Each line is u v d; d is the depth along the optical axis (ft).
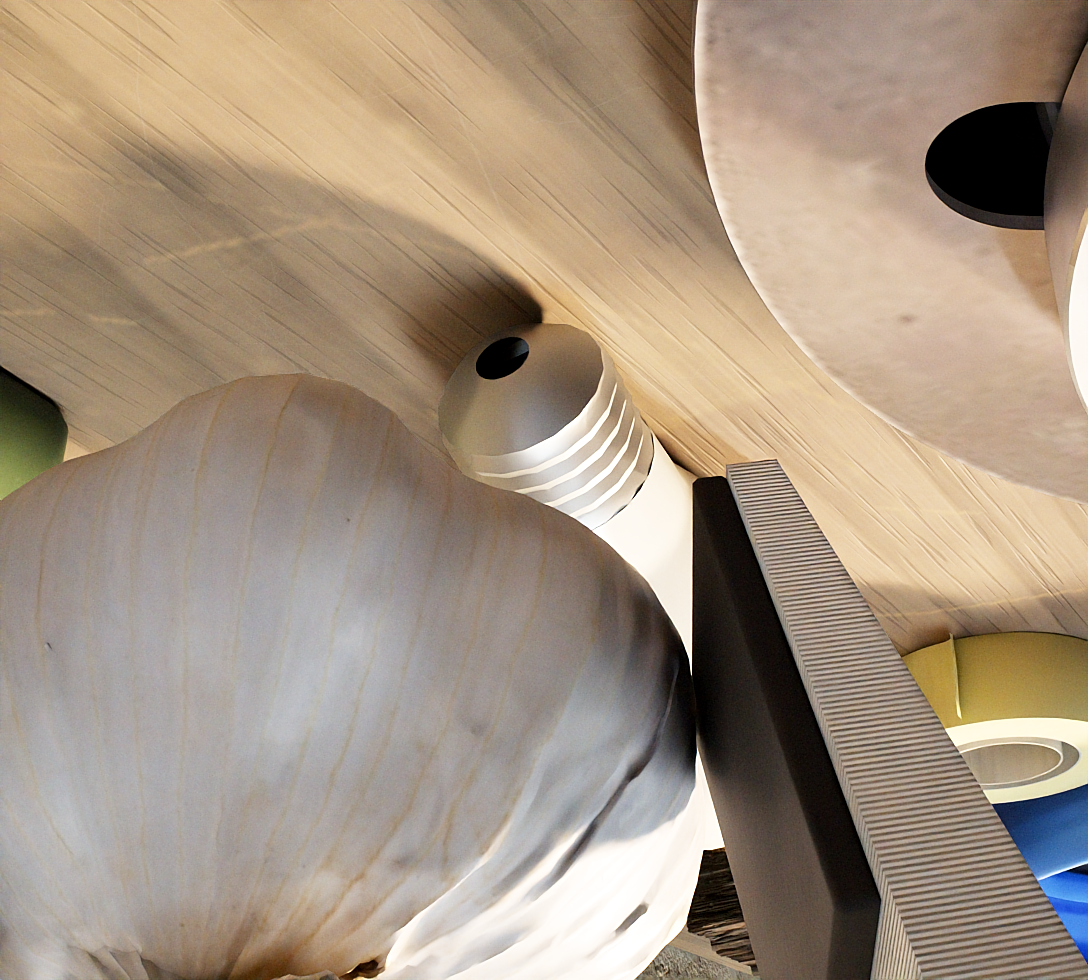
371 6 0.580
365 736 0.265
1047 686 1.035
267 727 0.259
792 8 0.485
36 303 0.749
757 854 0.269
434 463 0.307
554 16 0.583
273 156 0.656
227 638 0.259
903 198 0.554
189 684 0.259
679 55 0.600
